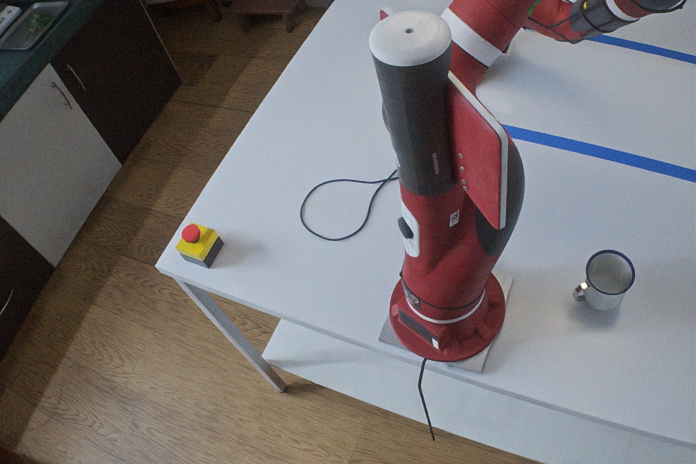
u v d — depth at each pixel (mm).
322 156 1333
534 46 1404
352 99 1418
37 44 2085
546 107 1285
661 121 1199
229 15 3294
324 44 1563
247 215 1282
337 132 1366
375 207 1225
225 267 1217
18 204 2195
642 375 914
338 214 1234
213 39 3187
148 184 2645
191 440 1918
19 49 2094
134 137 2762
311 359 1761
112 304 2307
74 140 2409
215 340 2122
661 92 1245
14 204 2175
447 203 729
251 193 1315
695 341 921
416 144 638
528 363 976
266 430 1892
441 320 942
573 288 1034
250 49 3055
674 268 1007
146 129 2827
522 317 1025
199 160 2659
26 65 2048
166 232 2459
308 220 1241
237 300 1187
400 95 582
